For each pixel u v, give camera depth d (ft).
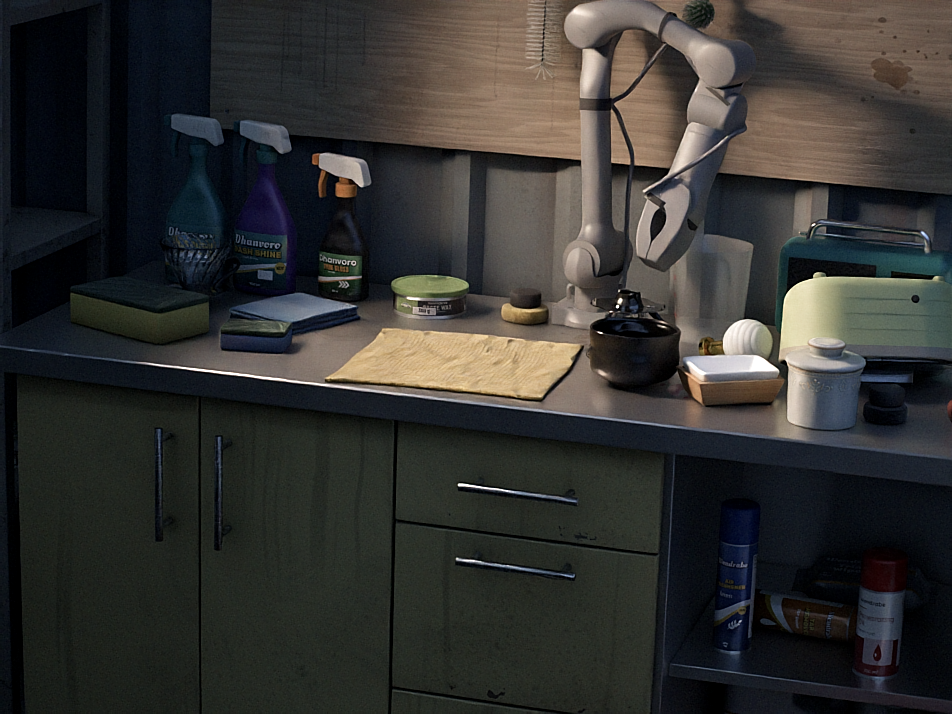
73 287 12.002
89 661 11.964
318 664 11.625
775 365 11.840
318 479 11.404
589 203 12.316
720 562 11.433
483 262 13.077
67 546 11.848
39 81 13.452
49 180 13.623
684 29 11.905
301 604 11.576
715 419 10.900
